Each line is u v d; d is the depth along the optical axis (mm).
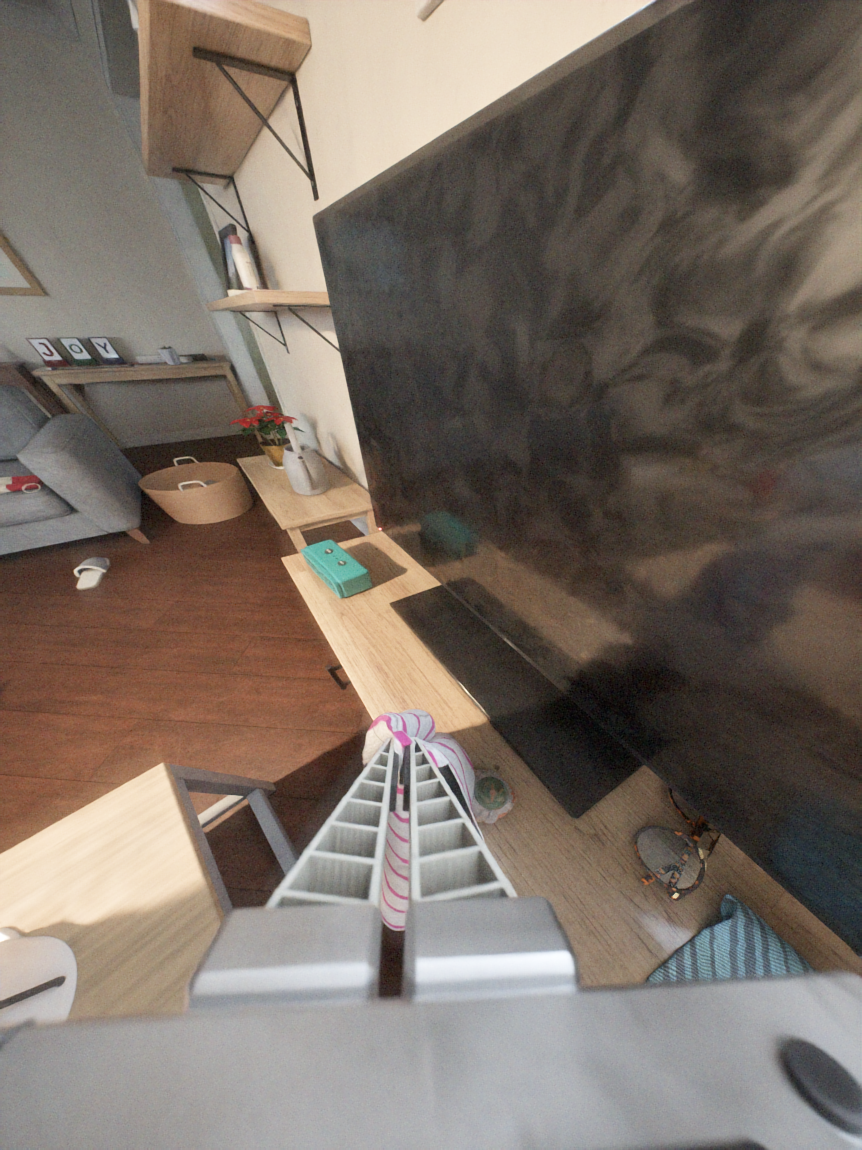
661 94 129
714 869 327
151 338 2549
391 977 570
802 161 111
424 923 51
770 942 277
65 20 1589
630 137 141
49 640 1174
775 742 220
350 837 76
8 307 2145
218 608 1302
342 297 397
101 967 326
